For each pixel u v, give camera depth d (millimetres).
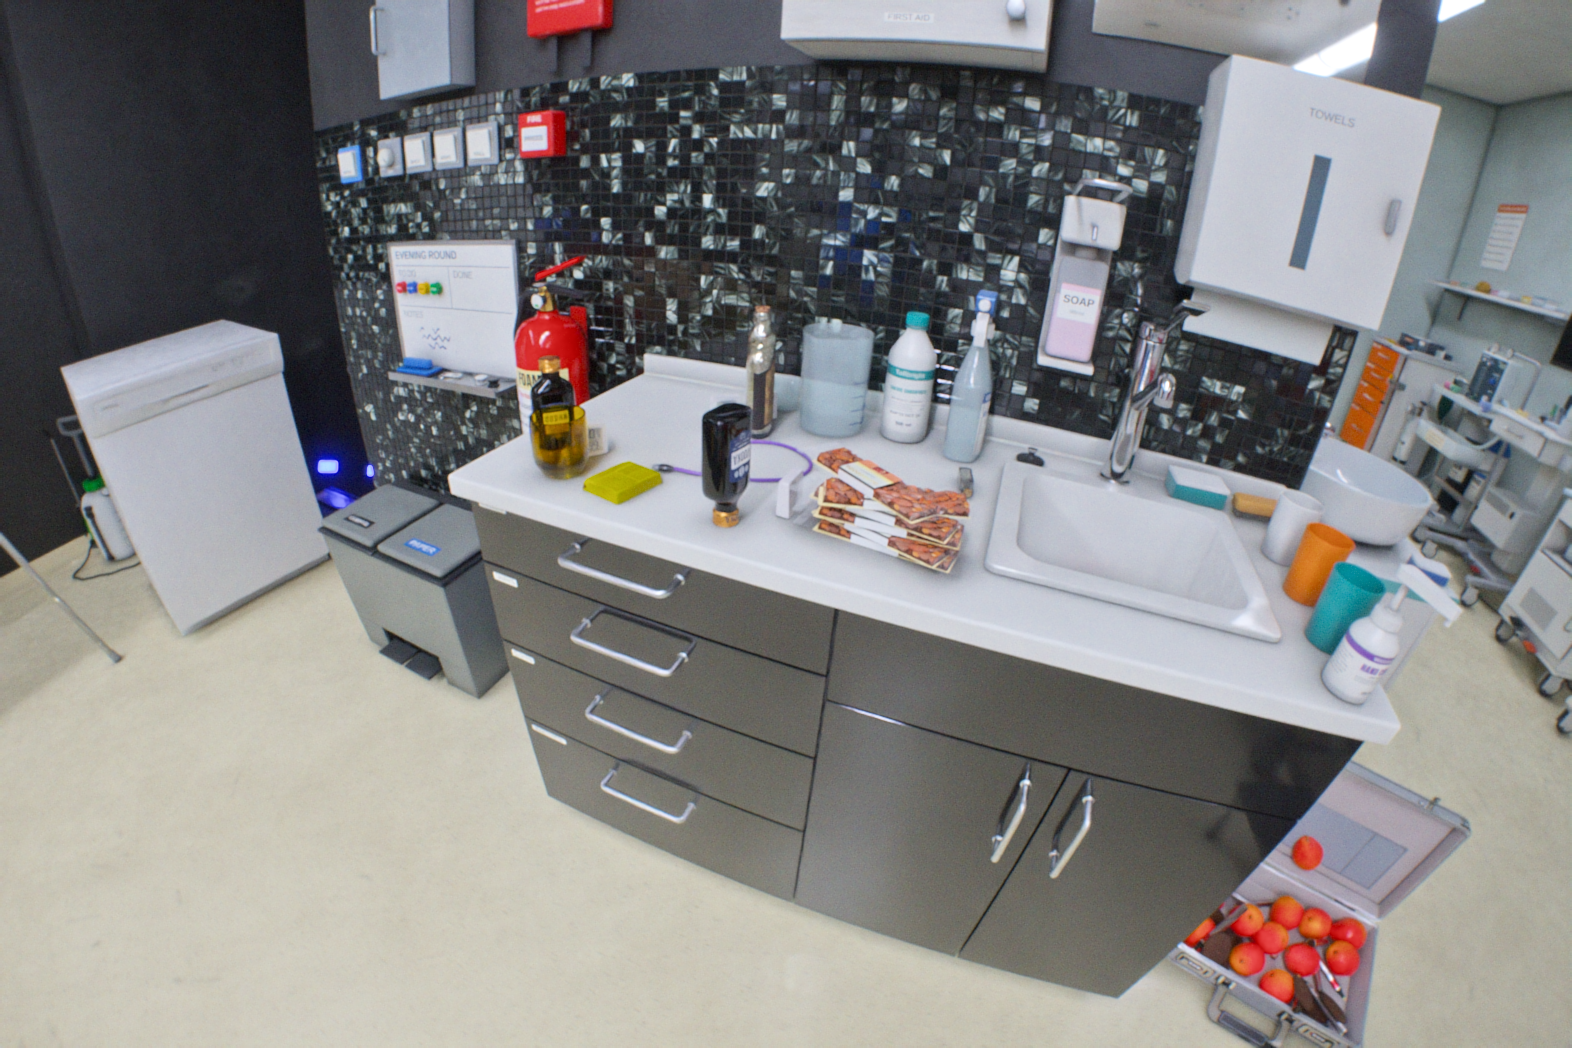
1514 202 2355
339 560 1546
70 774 1108
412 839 1194
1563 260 2015
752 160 984
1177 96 704
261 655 1610
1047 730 675
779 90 911
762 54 893
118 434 1273
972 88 808
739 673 819
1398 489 1154
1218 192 651
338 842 1150
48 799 1031
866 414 1100
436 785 1328
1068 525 913
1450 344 2983
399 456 1726
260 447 1678
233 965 860
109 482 1327
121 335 1738
